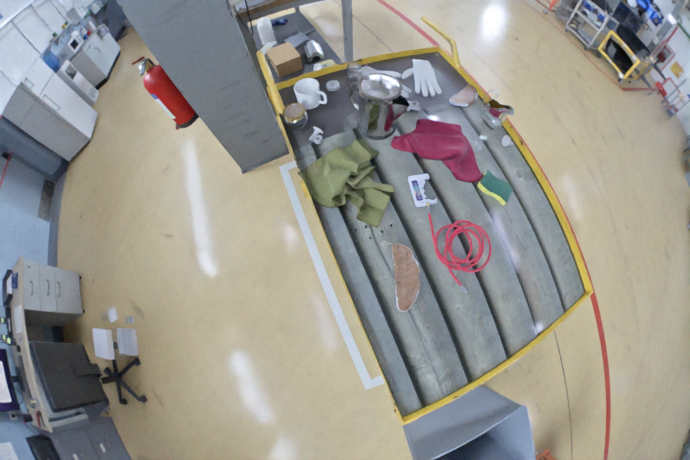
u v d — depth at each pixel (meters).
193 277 1.432
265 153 1.523
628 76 1.768
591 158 1.521
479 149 0.726
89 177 1.783
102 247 1.540
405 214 0.680
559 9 2.054
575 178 1.474
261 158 1.553
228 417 1.185
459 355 0.571
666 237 1.212
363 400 1.199
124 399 1.166
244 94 1.023
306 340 1.308
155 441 1.100
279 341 1.312
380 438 1.124
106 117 2.039
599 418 0.896
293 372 1.261
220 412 1.194
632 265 1.222
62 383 0.545
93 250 1.541
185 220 1.541
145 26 0.470
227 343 1.316
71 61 1.528
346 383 1.232
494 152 0.722
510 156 0.716
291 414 1.190
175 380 1.251
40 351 0.510
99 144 1.906
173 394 1.222
